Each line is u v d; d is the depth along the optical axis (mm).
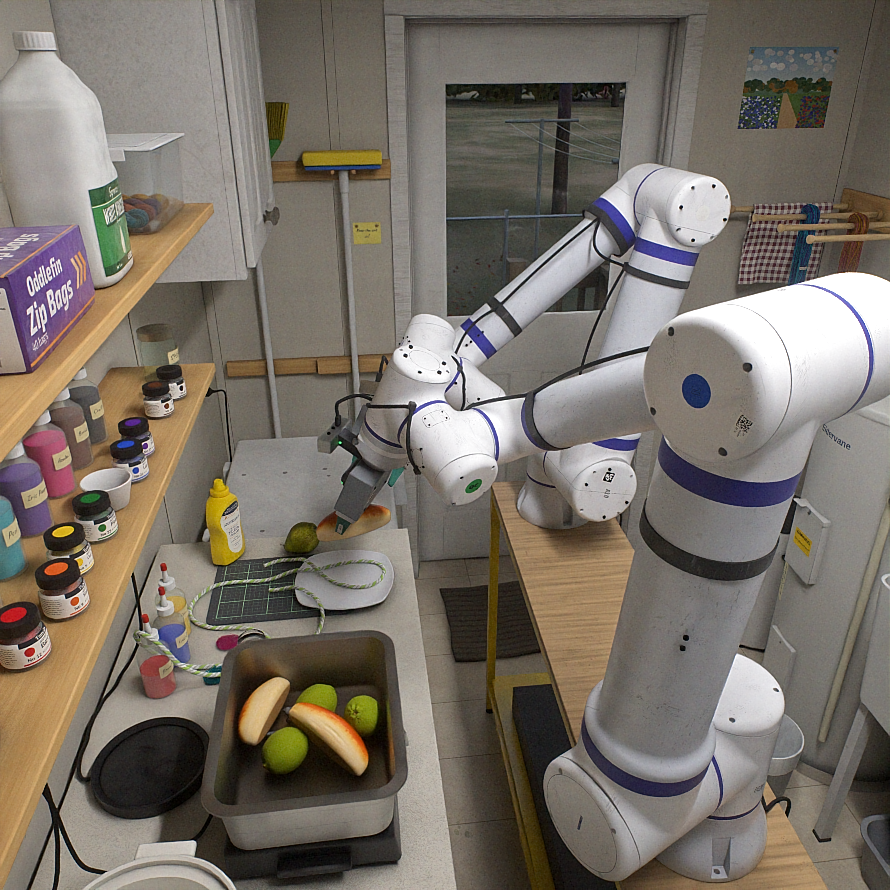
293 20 2239
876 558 1902
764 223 2565
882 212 2429
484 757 2353
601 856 948
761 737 1005
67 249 771
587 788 935
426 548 3228
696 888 1093
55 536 913
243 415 2768
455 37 2392
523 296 1654
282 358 2685
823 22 2406
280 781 1106
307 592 1589
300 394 2757
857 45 2447
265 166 1938
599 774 924
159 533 1869
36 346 671
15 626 767
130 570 963
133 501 1094
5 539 909
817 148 2578
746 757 1014
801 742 2075
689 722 847
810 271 2659
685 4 2328
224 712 1095
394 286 2611
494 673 2433
